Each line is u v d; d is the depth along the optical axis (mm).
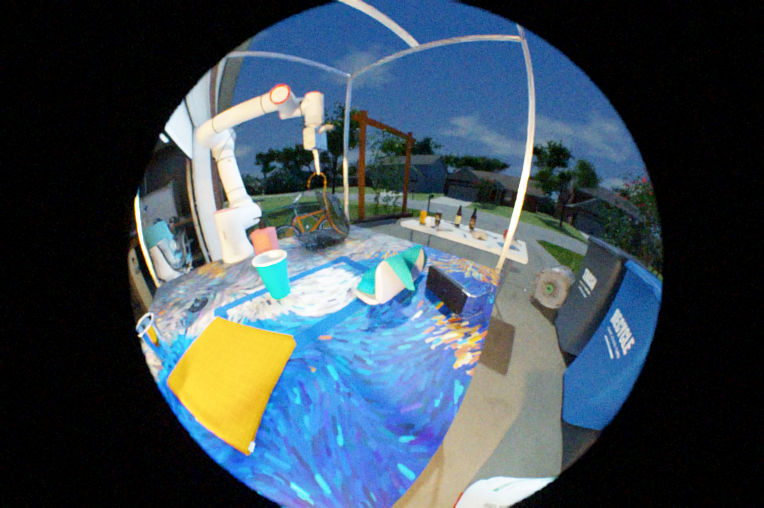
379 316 360
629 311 320
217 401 113
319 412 169
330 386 208
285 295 383
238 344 219
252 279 433
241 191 532
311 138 486
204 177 1250
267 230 503
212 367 157
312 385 204
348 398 196
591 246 887
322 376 221
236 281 410
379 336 310
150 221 816
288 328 297
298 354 249
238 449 70
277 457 92
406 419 174
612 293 581
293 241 756
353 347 281
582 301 887
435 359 267
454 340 307
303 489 62
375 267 550
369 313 366
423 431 158
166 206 1331
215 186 1966
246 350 213
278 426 133
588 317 758
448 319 361
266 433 116
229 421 98
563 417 464
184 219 1374
